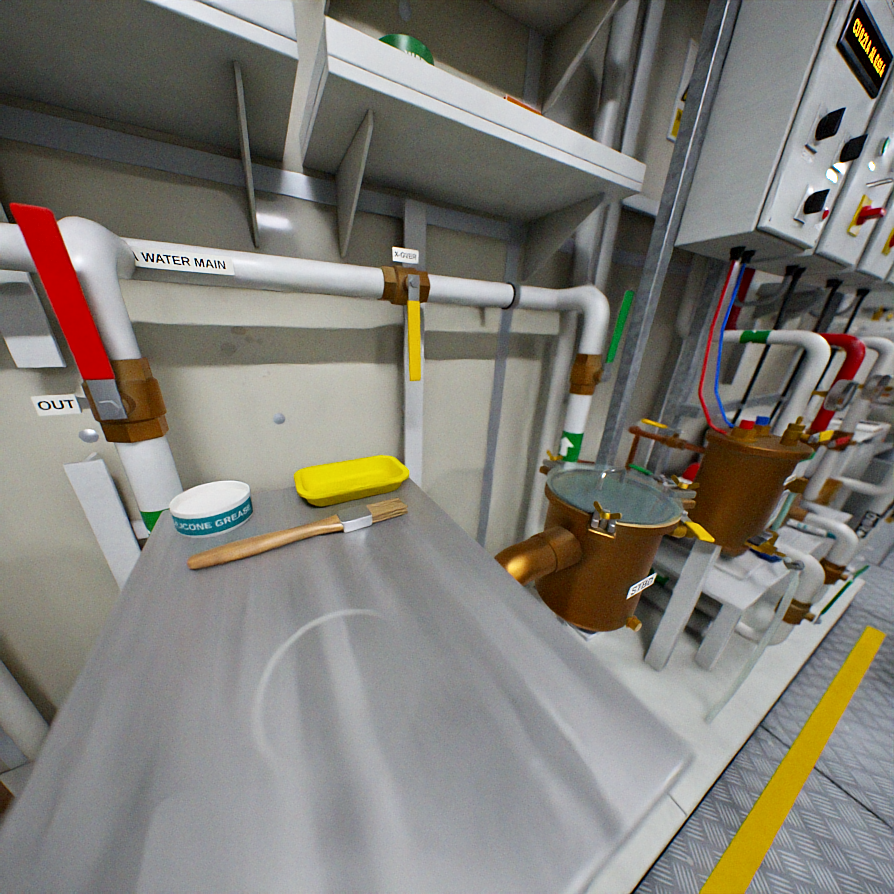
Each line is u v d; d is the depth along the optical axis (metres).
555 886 0.117
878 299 1.664
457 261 0.719
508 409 0.954
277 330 0.600
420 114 0.399
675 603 0.792
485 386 0.882
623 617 0.495
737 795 0.702
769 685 0.834
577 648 0.208
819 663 0.996
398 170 0.537
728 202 0.528
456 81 0.394
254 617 0.224
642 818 0.136
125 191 0.452
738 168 0.512
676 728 0.737
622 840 0.129
